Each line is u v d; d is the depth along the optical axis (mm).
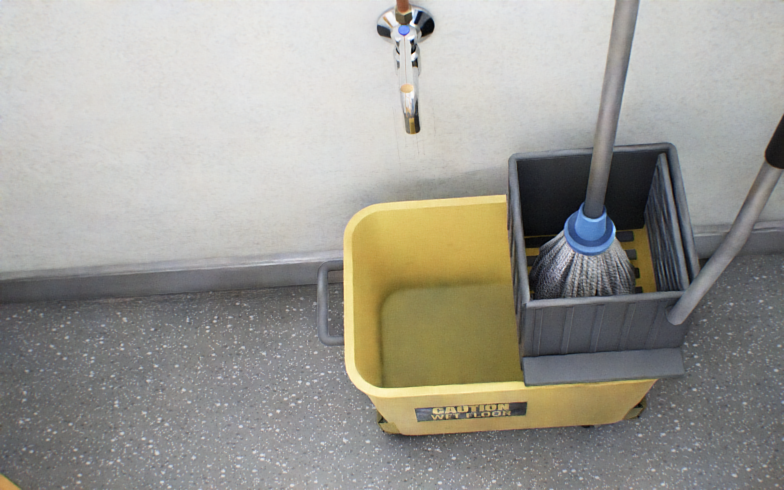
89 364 1879
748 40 1386
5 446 1819
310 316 1894
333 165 1607
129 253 1821
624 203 1538
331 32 1341
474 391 1457
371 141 1555
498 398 1518
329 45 1363
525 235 1609
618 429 1759
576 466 1735
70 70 1388
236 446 1790
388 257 1706
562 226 1590
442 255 1709
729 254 1169
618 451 1742
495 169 1633
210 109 1473
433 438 1774
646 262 1593
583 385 1450
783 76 1456
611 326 1388
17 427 1833
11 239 1764
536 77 1437
